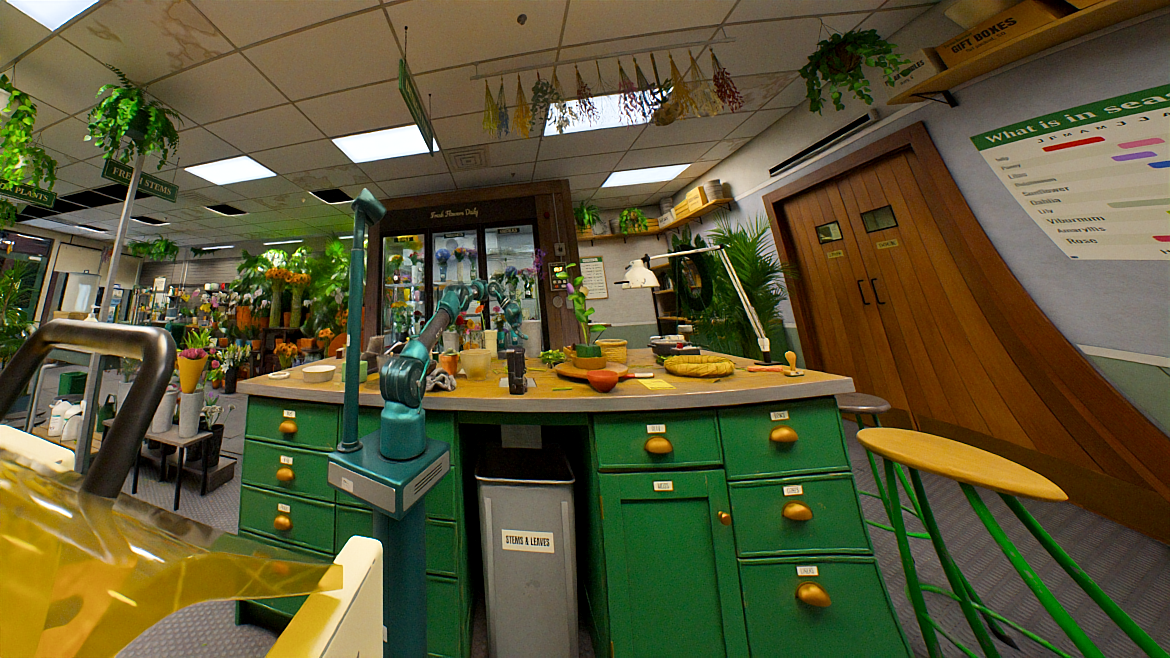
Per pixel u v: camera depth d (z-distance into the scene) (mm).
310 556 1068
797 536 766
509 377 1111
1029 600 987
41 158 2504
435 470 855
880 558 1107
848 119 2199
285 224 6206
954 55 1408
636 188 4828
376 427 1150
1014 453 1475
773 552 769
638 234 5495
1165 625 1001
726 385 956
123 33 1765
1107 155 1205
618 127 3107
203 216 5538
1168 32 1132
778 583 747
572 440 1313
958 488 1436
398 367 927
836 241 2429
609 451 961
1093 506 1341
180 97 2406
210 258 7816
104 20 1655
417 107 2056
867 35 1511
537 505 1030
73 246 6656
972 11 1354
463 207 4022
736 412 900
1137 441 1225
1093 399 1270
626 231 5125
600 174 4257
